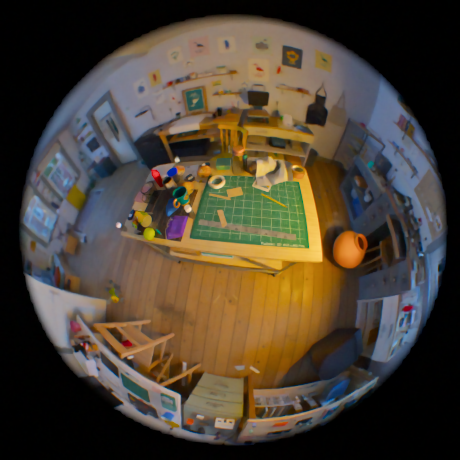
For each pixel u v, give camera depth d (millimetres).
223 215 712
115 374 297
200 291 1362
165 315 1238
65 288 907
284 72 874
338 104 1005
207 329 1169
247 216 702
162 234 695
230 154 1642
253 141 1811
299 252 601
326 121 1414
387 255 767
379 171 962
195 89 1263
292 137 1466
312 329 1055
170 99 1417
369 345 556
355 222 1407
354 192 1568
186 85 1205
